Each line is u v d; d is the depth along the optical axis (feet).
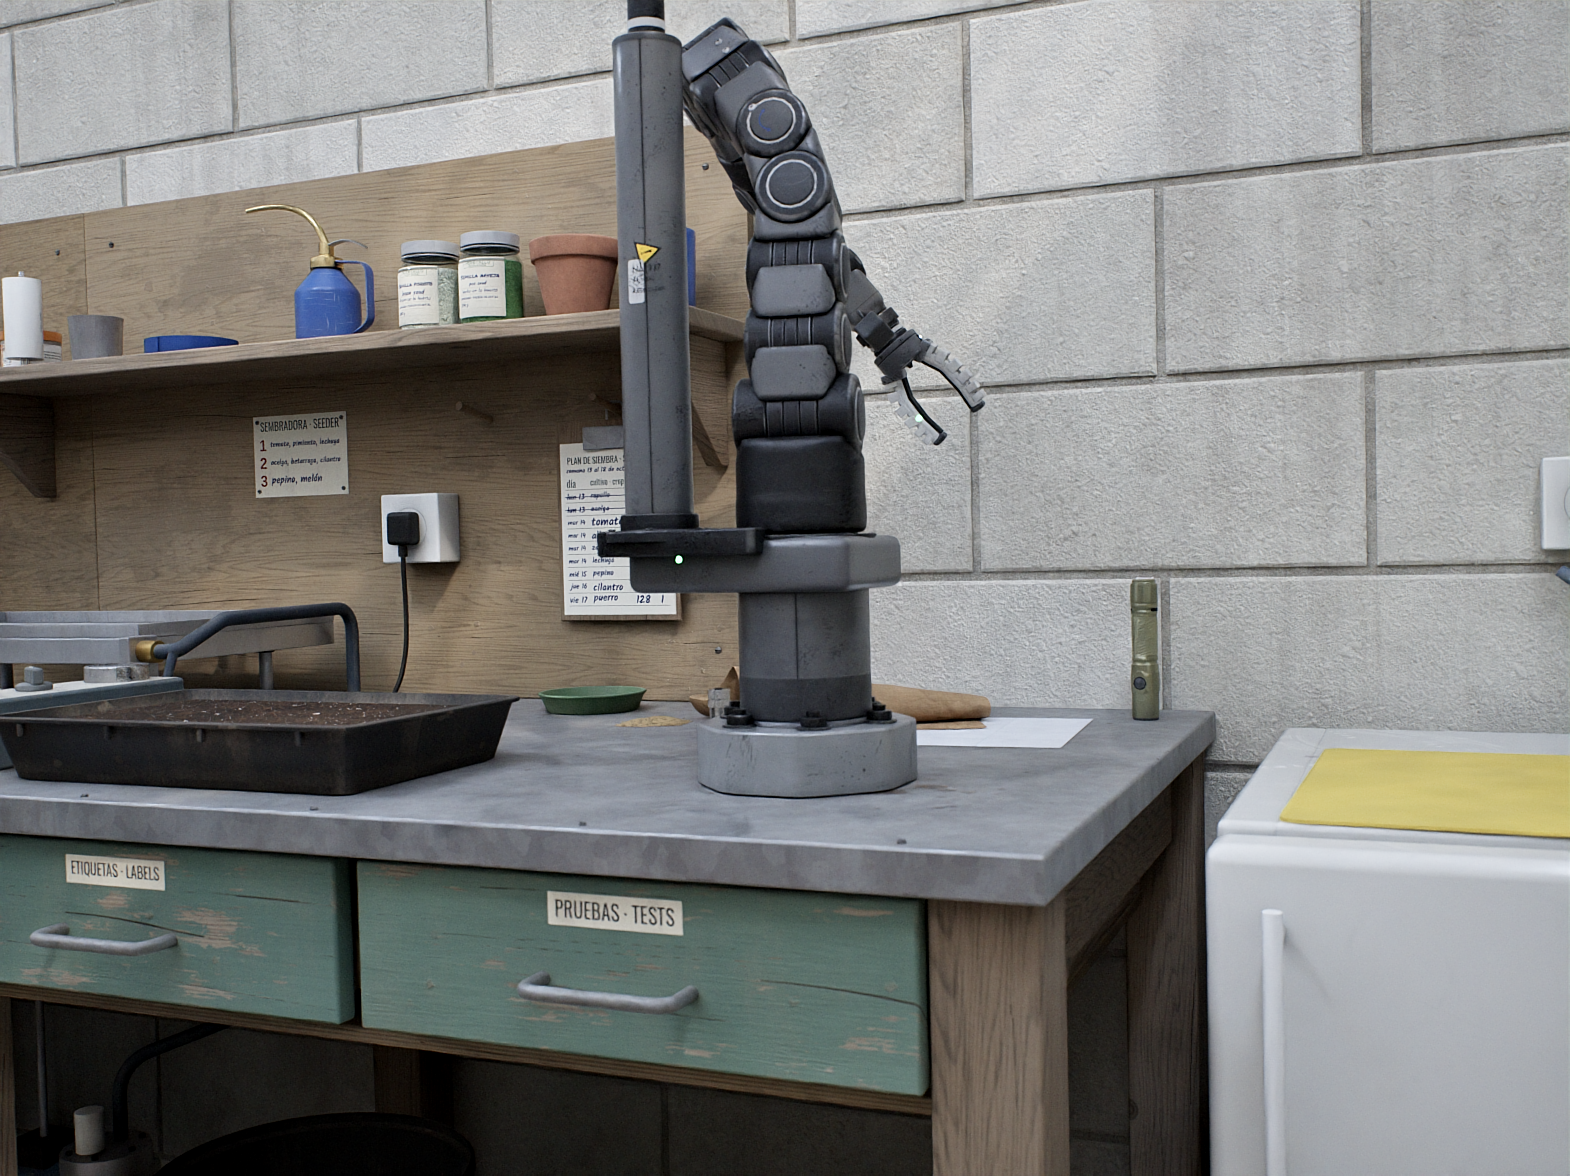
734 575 3.659
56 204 7.060
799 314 3.700
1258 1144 3.122
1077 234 5.237
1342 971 3.045
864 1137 5.676
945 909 3.019
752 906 3.147
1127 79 5.151
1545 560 4.719
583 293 5.533
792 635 3.644
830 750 3.555
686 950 3.211
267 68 6.560
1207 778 5.143
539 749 4.540
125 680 4.854
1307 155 4.937
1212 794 5.138
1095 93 5.195
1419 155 4.823
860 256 5.545
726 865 3.111
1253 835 3.226
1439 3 4.771
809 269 3.706
